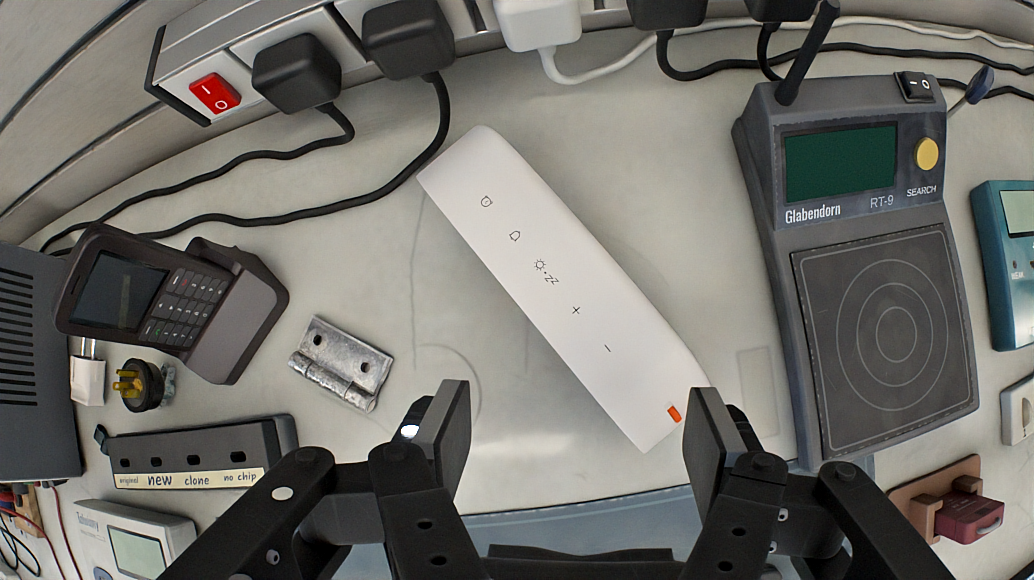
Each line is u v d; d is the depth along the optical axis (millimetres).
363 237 336
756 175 280
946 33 287
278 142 358
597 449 298
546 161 325
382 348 325
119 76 258
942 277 251
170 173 374
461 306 321
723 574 69
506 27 220
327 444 322
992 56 282
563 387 306
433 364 319
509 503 301
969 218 276
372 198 333
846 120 237
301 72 222
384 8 215
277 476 99
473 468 307
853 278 261
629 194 315
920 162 242
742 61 309
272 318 331
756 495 95
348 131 304
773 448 283
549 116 328
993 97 279
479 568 73
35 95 224
